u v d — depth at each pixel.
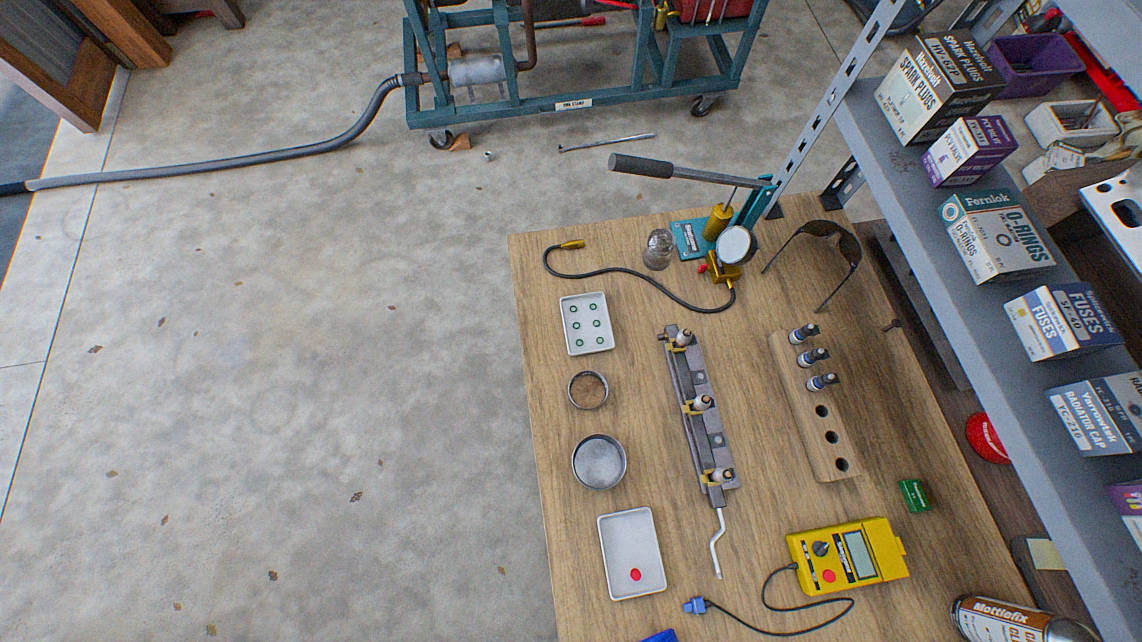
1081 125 2.137
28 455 1.574
